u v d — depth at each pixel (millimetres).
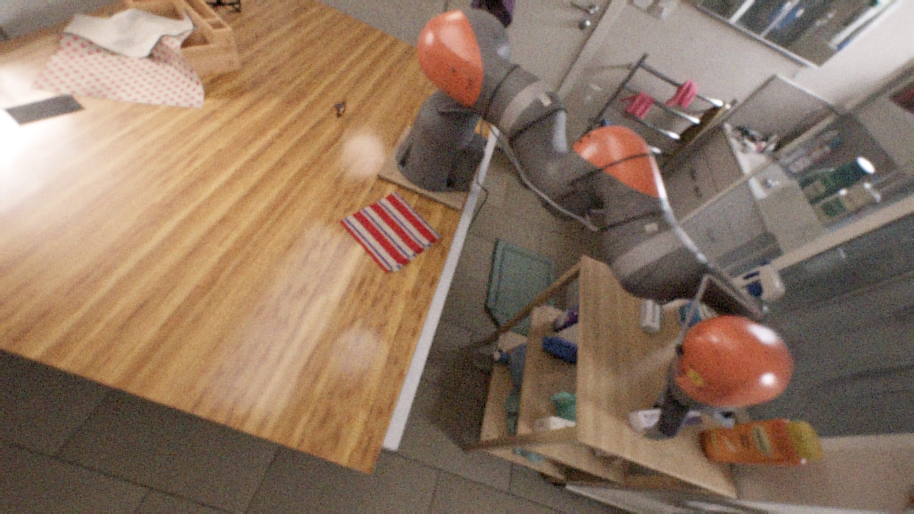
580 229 2311
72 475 1000
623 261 572
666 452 748
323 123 1047
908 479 549
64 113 802
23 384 1073
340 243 838
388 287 812
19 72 825
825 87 1729
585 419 732
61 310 597
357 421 642
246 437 1170
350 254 830
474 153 945
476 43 678
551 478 1335
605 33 1795
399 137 1119
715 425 825
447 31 682
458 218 1003
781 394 1597
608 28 1775
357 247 846
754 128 1954
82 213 694
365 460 613
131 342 602
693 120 1903
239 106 980
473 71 683
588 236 2297
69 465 1009
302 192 885
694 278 529
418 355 749
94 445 1048
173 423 1132
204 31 974
